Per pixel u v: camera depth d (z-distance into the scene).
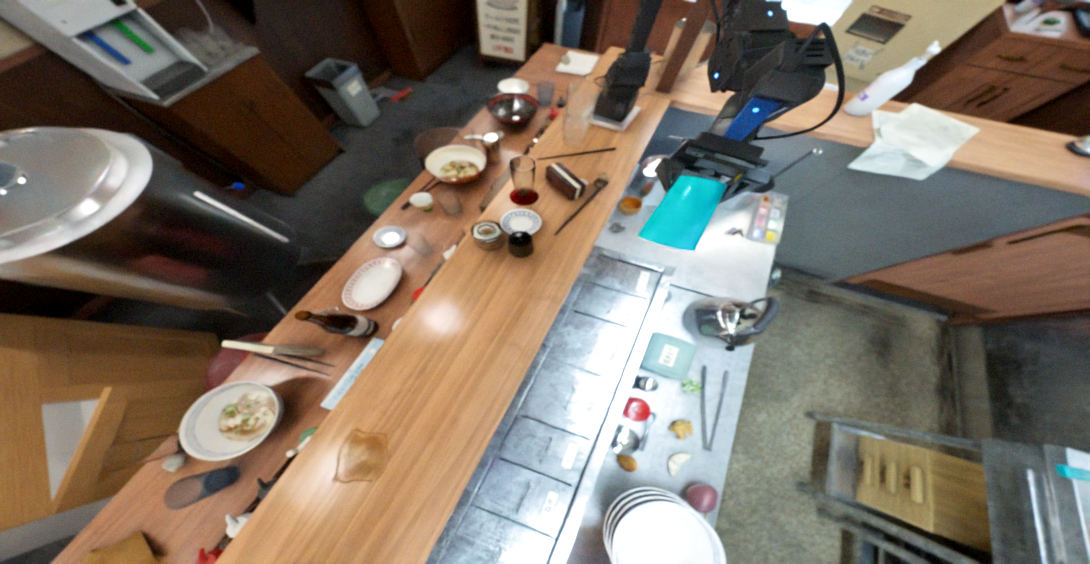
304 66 1.980
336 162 2.174
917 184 0.994
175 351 1.311
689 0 2.205
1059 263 1.122
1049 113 1.791
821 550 1.267
